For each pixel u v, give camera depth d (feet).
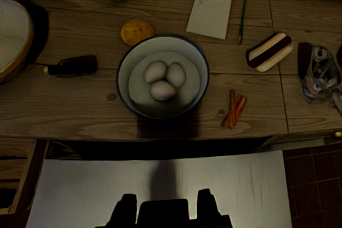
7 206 1.395
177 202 0.475
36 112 1.331
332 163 4.608
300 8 2.656
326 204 4.105
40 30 1.619
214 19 2.180
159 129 1.545
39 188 1.287
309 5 2.733
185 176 1.636
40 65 1.491
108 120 1.466
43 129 1.296
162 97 1.558
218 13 2.233
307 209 3.966
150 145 2.377
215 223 0.505
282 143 4.286
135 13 1.977
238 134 1.696
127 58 1.589
